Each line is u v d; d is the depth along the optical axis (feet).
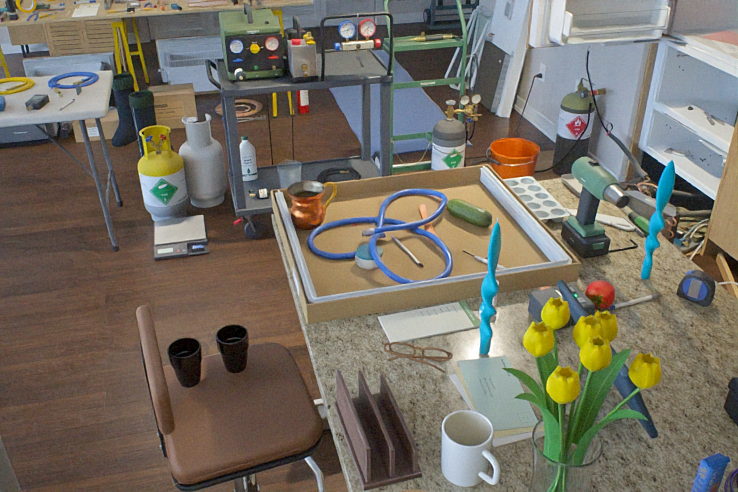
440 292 5.112
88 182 13.647
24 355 9.301
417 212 6.296
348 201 6.481
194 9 14.481
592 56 13.389
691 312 5.043
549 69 15.077
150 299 10.359
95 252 11.474
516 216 6.111
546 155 14.519
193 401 5.572
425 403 4.294
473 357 4.650
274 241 11.727
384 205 6.241
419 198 6.521
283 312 10.072
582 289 5.296
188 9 14.477
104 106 10.304
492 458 3.579
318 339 4.820
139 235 11.924
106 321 9.917
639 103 12.323
